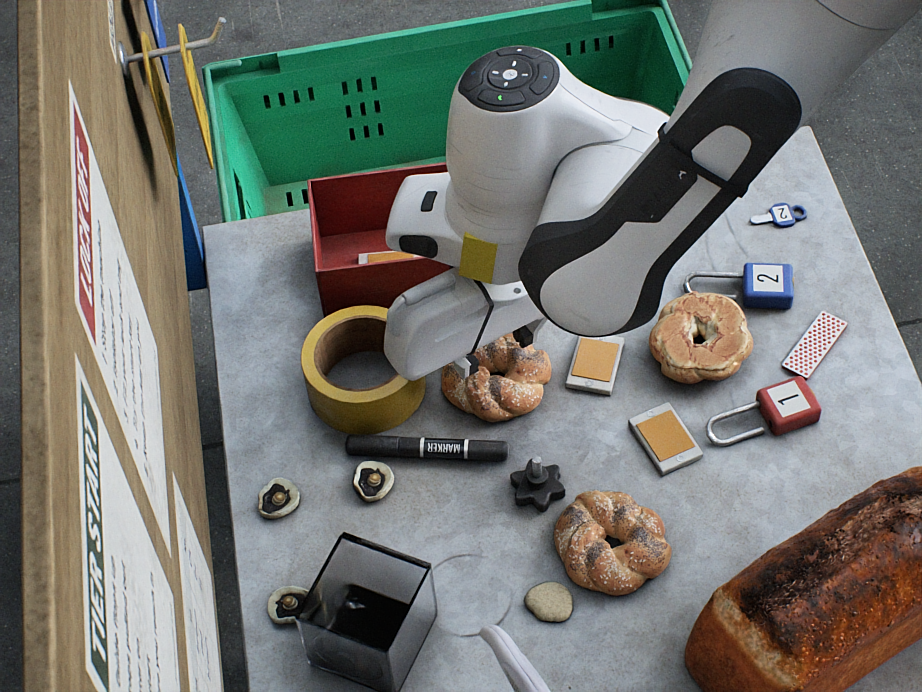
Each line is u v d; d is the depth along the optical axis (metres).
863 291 1.456
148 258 0.995
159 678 0.757
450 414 1.394
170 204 1.183
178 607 0.864
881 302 1.447
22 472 0.592
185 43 1.034
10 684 2.139
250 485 1.358
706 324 1.409
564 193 1.112
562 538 1.295
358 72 2.065
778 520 1.316
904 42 2.807
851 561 1.150
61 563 0.583
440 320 1.258
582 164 1.123
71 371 0.668
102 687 0.617
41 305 0.639
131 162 0.992
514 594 1.285
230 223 1.539
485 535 1.319
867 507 1.179
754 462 1.351
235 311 1.473
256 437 1.388
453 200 1.203
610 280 1.073
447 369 1.398
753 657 1.161
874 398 1.385
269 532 1.330
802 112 0.980
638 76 2.149
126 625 0.693
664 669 1.240
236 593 2.207
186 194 1.459
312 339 1.389
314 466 1.367
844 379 1.398
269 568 1.309
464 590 1.289
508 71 1.125
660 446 1.355
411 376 1.291
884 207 2.579
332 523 1.332
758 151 0.987
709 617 1.191
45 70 0.732
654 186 1.020
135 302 0.898
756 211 1.519
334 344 1.412
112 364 0.778
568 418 1.386
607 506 1.299
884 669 1.233
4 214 2.653
